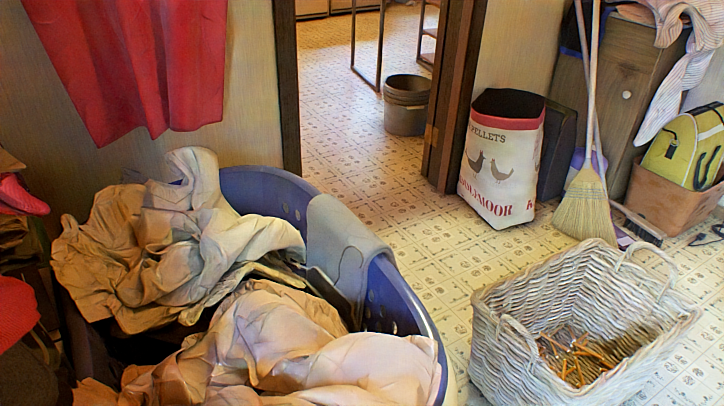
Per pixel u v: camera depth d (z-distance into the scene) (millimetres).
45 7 875
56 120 1180
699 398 1339
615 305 1398
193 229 922
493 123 1756
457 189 2186
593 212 1894
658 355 1194
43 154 1203
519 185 1863
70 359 1008
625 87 1897
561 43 2052
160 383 625
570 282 1448
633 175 2001
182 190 972
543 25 1981
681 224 1912
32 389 426
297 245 885
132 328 755
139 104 1092
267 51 1393
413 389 535
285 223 864
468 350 1467
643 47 1791
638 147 2043
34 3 863
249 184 1061
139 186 961
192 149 965
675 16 1633
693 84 1869
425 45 4141
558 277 1387
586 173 1909
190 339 748
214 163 987
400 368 562
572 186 1949
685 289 1714
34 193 1237
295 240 874
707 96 2008
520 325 1056
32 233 969
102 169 1304
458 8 1790
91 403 573
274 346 600
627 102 1908
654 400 1333
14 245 874
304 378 529
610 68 1928
